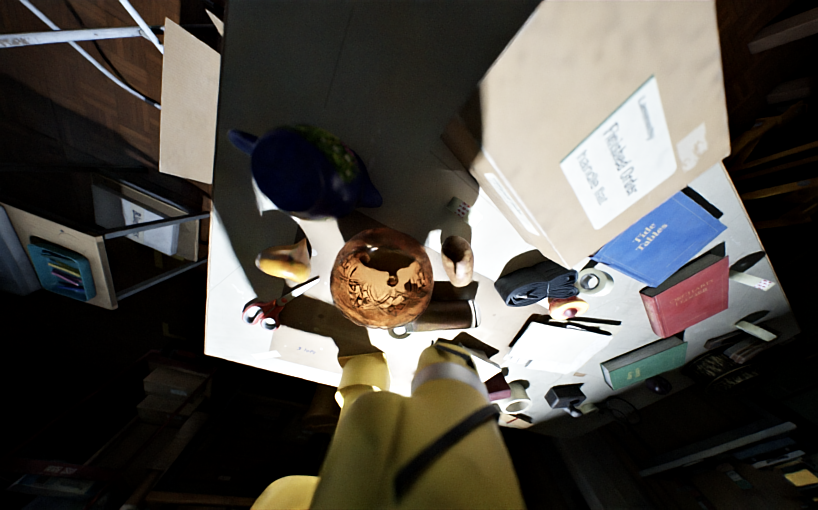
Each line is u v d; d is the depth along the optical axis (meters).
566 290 0.318
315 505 0.087
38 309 1.214
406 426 0.105
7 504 2.000
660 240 0.307
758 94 0.812
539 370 0.533
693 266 0.355
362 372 0.409
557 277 0.301
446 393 0.132
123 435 1.357
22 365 1.490
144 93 0.720
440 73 0.206
